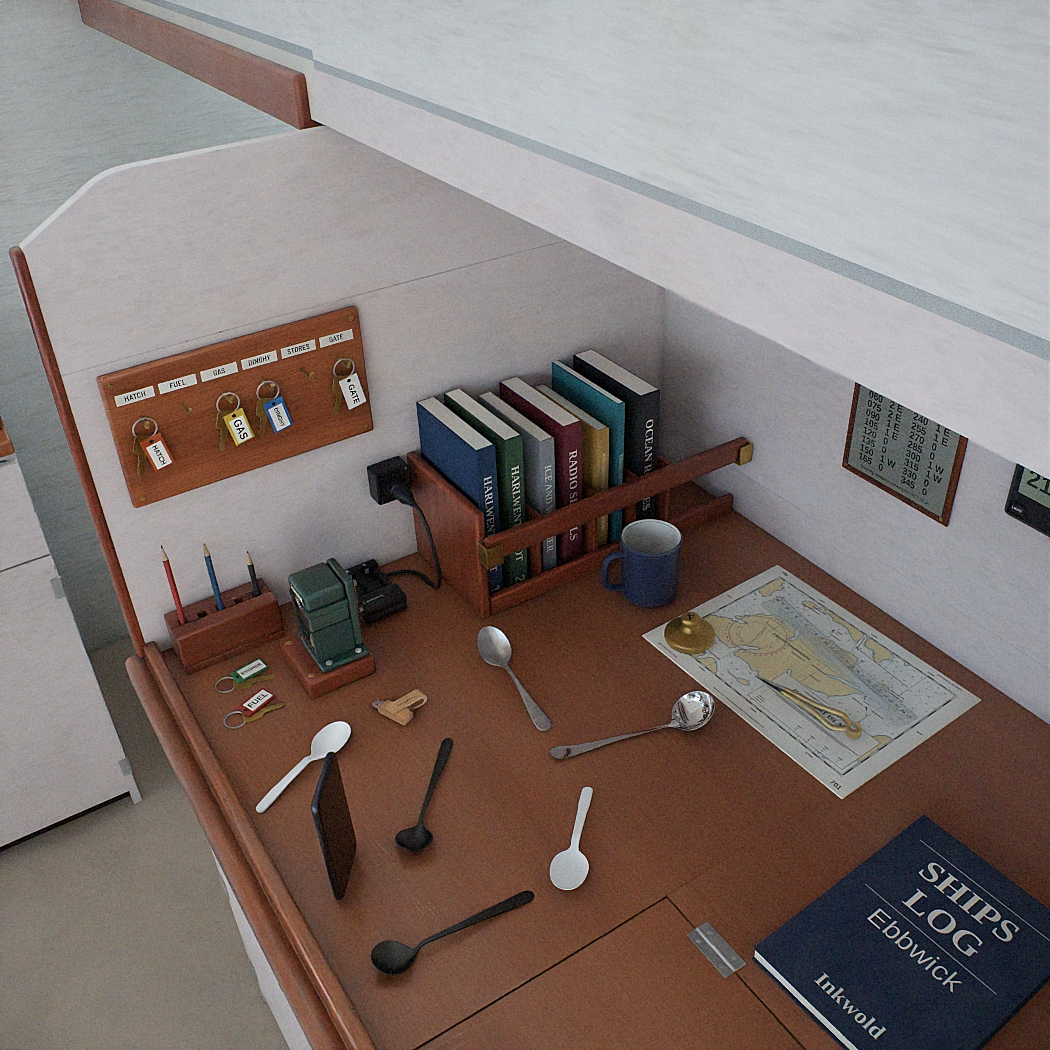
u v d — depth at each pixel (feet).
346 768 3.900
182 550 4.298
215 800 3.792
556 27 2.440
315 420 4.313
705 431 5.210
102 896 6.675
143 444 3.883
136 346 3.785
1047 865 3.430
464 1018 3.071
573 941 3.274
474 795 3.777
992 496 3.838
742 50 1.973
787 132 1.950
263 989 5.718
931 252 1.768
